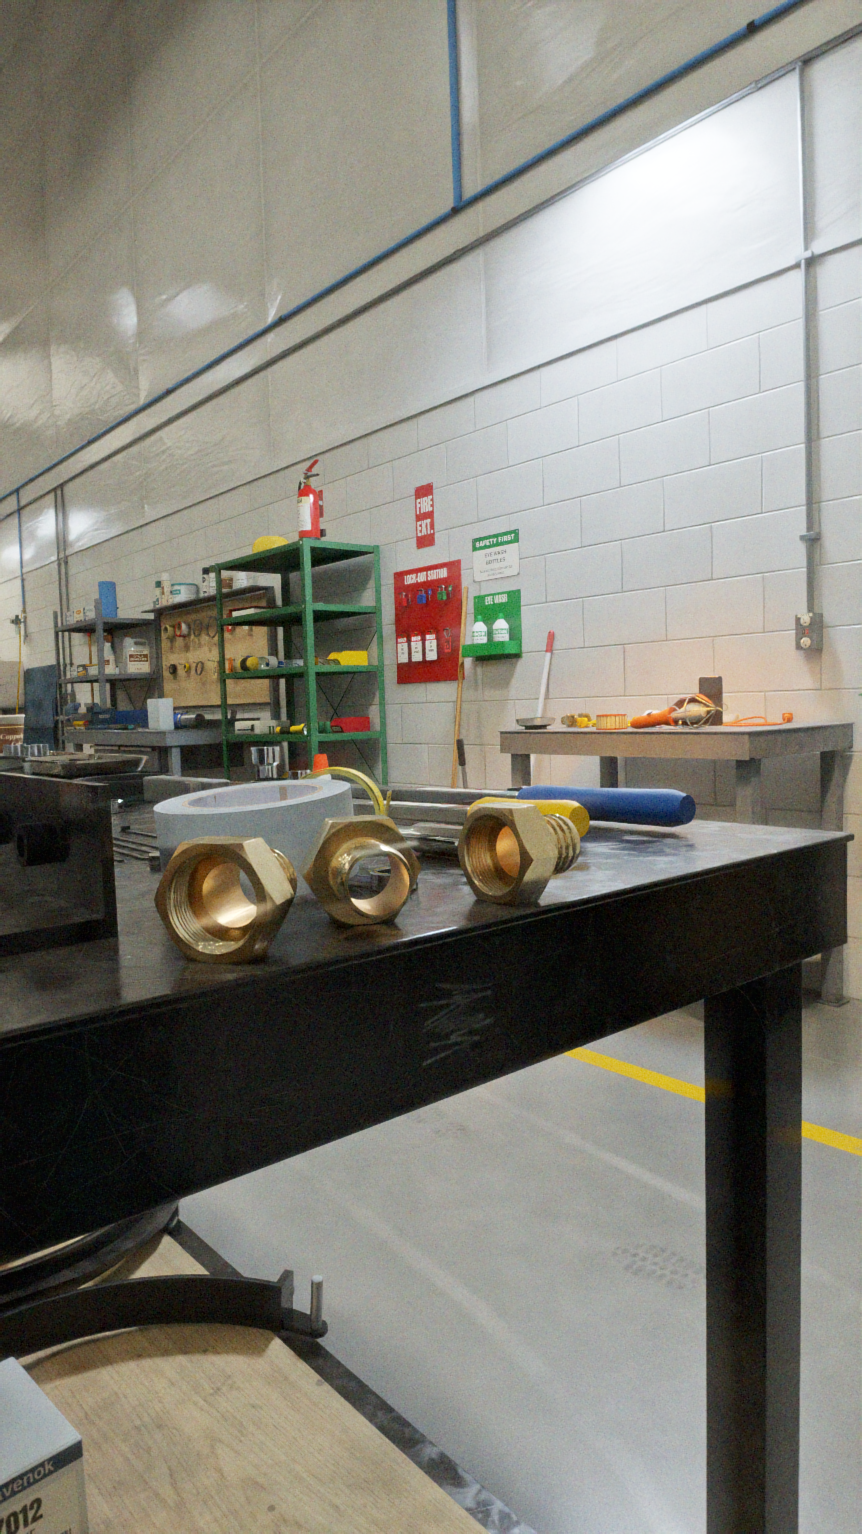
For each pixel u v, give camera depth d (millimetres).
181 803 550
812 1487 1191
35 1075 326
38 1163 328
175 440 6586
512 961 474
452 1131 2254
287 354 5437
